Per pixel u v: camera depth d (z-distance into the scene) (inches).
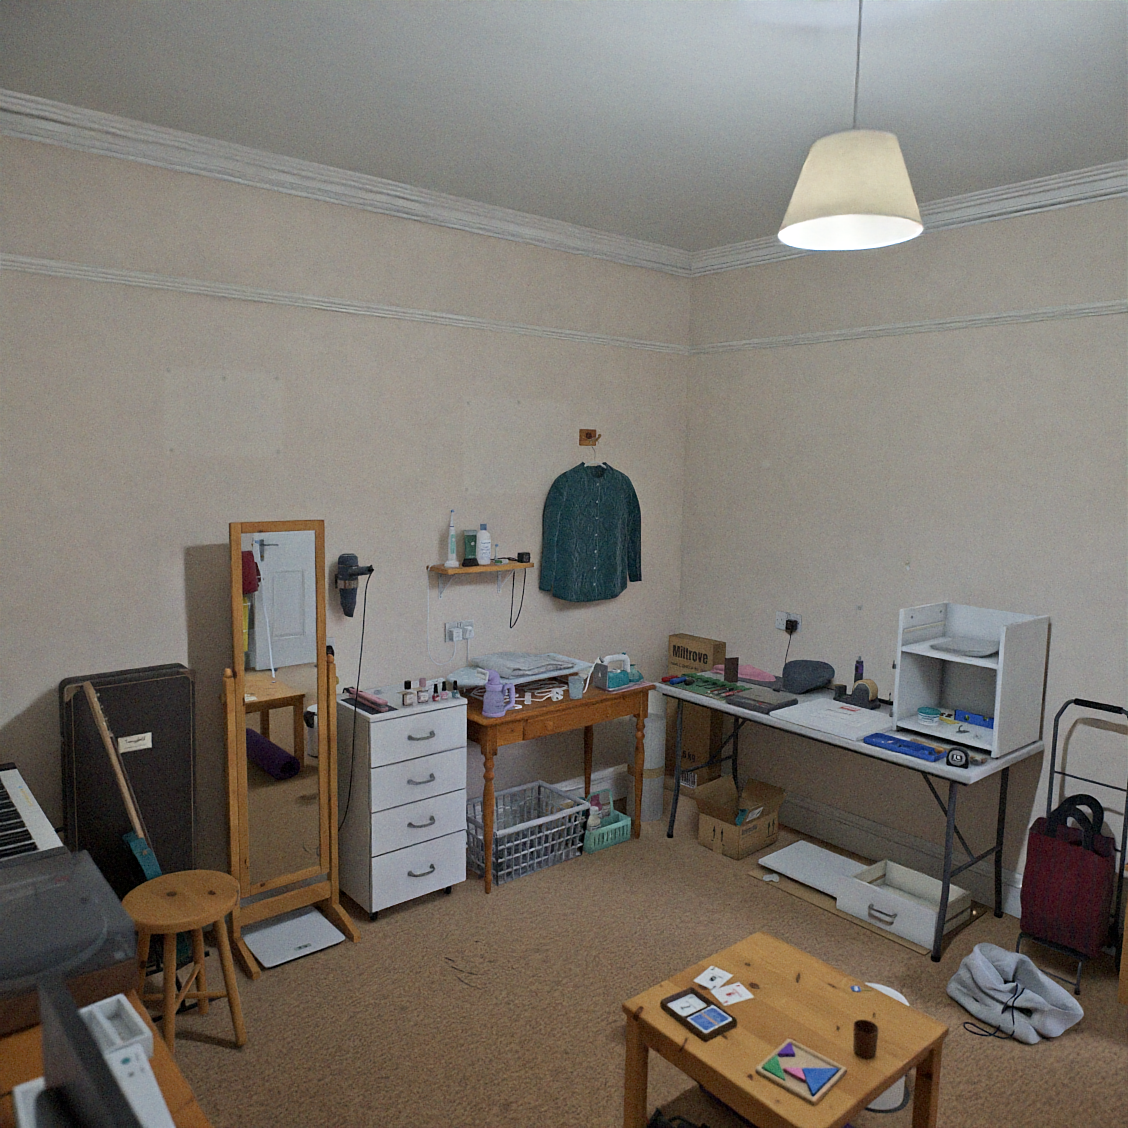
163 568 121.26
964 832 144.11
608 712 151.88
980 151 113.52
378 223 136.33
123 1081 56.68
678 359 181.55
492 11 79.81
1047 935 122.08
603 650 176.27
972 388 138.73
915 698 138.03
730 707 148.68
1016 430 134.03
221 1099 96.04
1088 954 118.54
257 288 124.49
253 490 128.11
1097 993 118.17
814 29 82.06
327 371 133.48
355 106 102.45
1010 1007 110.64
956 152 114.05
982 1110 96.47
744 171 123.18
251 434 127.11
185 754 118.49
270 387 128.18
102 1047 62.36
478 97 99.20
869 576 154.42
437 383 145.86
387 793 129.38
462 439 150.07
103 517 115.83
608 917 135.30
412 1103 95.96
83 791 110.73
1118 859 126.87
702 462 181.98
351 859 133.84
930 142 110.63
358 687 142.21
